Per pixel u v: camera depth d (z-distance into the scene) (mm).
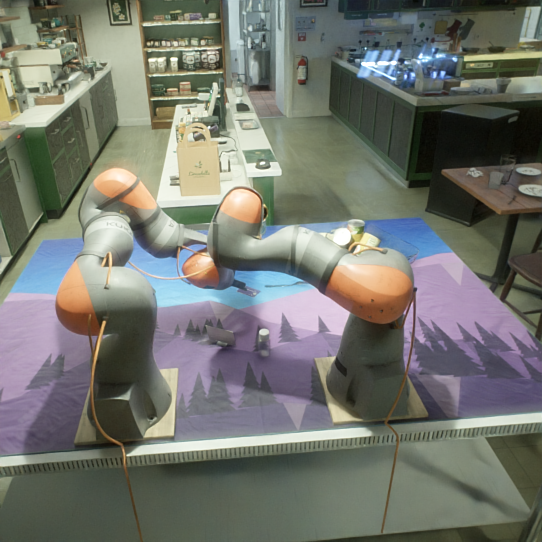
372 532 1650
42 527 1707
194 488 1820
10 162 3843
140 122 7761
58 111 4569
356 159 5895
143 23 6785
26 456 1280
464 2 6932
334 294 1224
